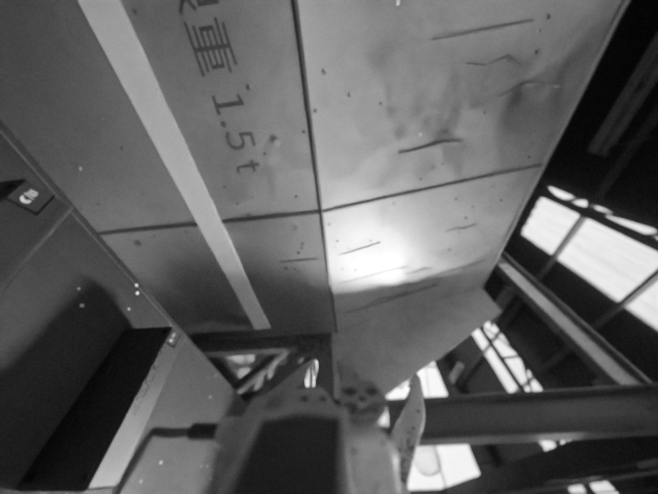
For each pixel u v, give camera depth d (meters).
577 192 3.240
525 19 0.377
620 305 2.905
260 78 0.341
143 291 0.297
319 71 0.341
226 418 0.096
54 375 0.198
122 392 0.212
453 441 1.146
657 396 1.216
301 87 0.348
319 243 0.545
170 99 0.356
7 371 0.169
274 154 0.412
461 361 7.352
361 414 0.081
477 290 0.892
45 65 0.326
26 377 0.180
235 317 0.738
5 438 0.165
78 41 0.311
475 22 0.360
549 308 3.205
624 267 2.940
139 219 0.497
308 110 0.363
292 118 0.375
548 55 0.425
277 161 0.420
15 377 0.173
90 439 0.186
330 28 0.315
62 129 0.381
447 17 0.346
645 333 2.759
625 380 2.375
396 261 0.662
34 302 0.189
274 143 0.396
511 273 3.847
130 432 0.199
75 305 0.219
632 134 2.722
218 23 0.302
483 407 1.267
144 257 0.568
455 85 0.410
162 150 0.402
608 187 2.987
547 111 0.500
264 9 0.294
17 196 0.140
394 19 0.329
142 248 0.550
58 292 0.206
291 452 0.052
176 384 0.340
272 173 0.434
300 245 0.548
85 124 0.377
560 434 1.089
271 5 0.292
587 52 0.444
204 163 0.421
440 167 0.509
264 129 0.385
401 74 0.375
